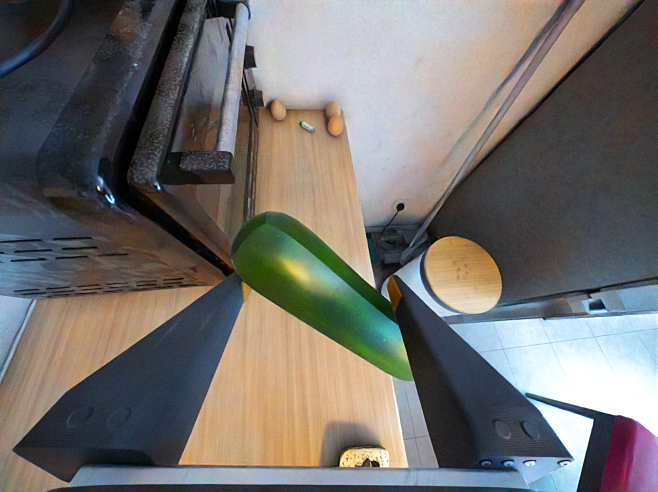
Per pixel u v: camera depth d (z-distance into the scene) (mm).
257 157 573
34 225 163
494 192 905
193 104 221
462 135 831
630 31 519
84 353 366
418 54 564
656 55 484
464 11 495
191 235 231
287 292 107
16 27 189
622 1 510
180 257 242
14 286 281
